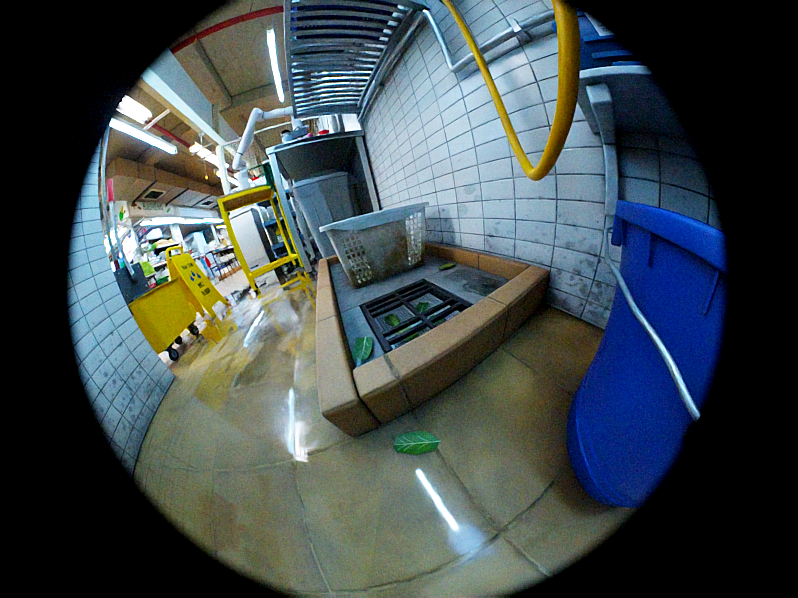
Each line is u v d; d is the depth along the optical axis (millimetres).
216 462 98
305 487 109
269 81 1168
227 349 418
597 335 194
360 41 225
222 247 4059
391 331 314
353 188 1406
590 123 81
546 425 127
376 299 439
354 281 510
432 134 422
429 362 183
